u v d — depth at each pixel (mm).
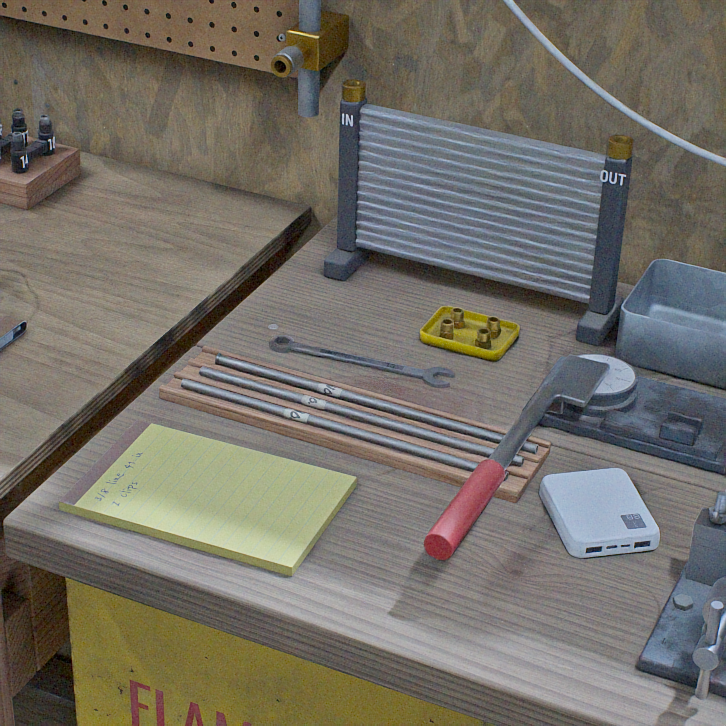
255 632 1261
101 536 1310
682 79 1554
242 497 1343
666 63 1553
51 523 1322
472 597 1261
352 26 1676
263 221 1766
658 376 1531
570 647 1217
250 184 1820
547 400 1390
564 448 1435
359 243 1663
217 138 1811
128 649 1428
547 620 1241
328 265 1659
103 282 1647
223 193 1819
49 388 1484
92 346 1546
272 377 1488
